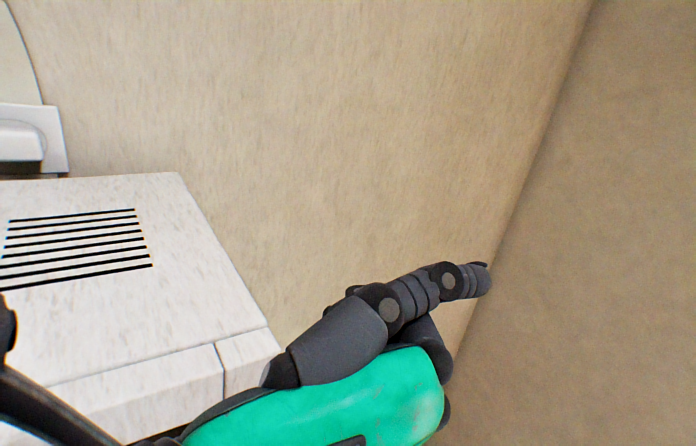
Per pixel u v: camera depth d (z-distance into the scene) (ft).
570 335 3.517
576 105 3.203
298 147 2.213
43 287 1.002
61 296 0.986
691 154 2.623
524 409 4.030
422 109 2.575
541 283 3.688
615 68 2.920
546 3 2.714
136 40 1.570
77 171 1.681
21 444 0.706
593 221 3.222
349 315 0.637
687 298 2.748
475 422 4.627
